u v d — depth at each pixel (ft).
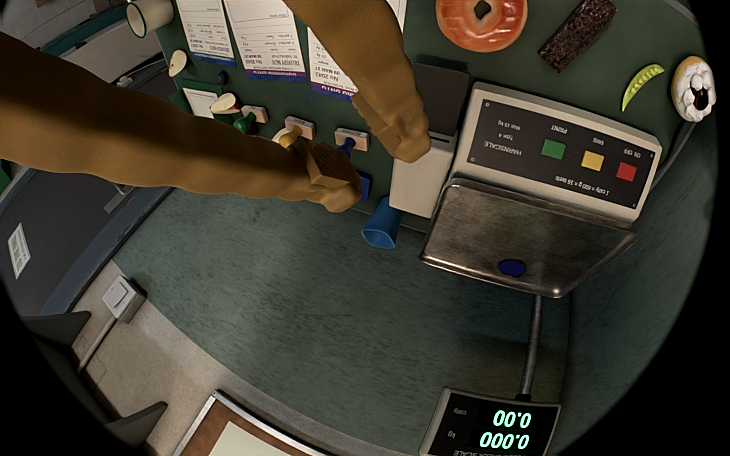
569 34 0.737
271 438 0.977
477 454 0.681
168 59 1.968
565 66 0.814
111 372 1.099
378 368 1.344
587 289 1.307
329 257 1.946
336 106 1.539
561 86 0.916
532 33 0.854
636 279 0.862
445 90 1.054
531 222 1.042
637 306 0.759
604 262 0.949
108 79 4.355
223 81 1.747
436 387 1.217
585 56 0.792
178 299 1.649
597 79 0.814
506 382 1.155
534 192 0.988
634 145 0.755
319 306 1.666
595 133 0.829
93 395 0.871
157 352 1.320
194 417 1.023
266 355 1.406
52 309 1.260
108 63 4.252
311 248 2.006
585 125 0.846
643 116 0.766
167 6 1.490
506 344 1.347
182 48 1.793
